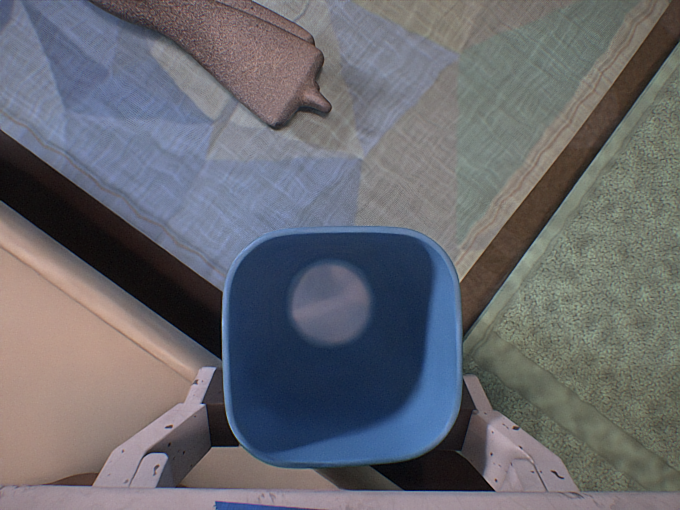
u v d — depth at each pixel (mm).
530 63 211
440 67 207
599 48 214
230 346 101
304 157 201
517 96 211
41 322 142
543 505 79
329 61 202
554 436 209
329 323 199
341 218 203
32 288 141
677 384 215
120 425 144
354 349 189
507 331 207
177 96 196
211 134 197
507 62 210
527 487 91
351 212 203
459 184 208
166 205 196
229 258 198
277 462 101
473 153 209
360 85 204
